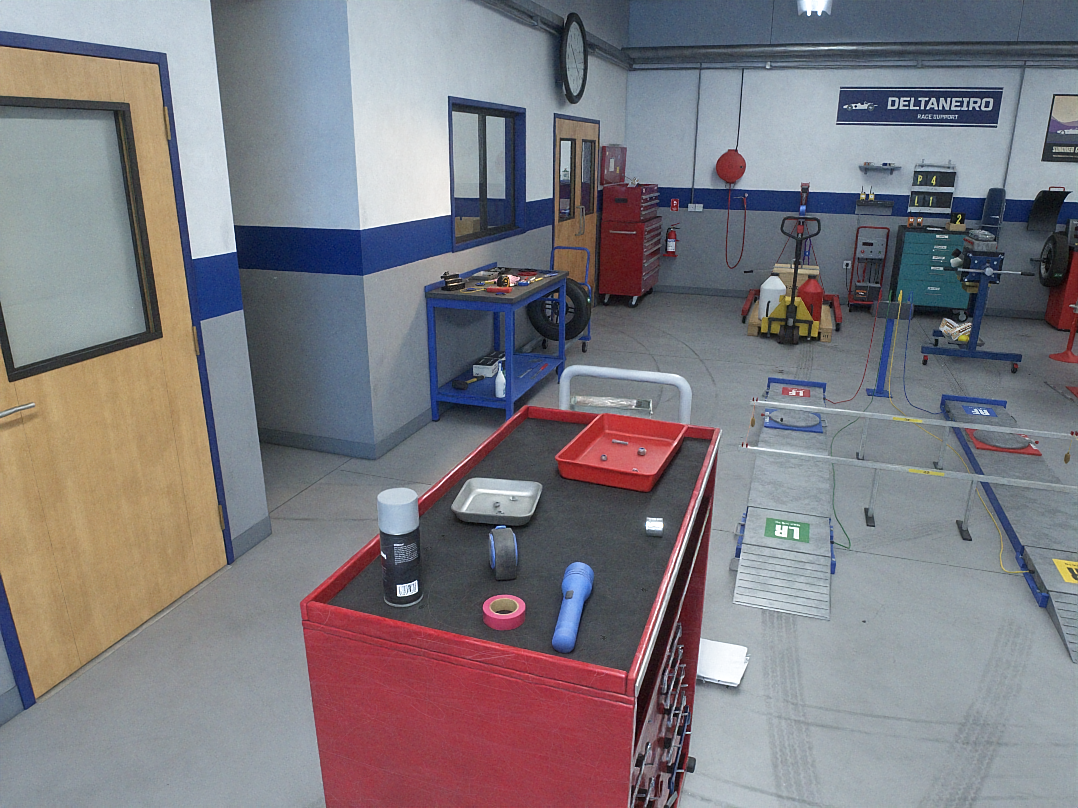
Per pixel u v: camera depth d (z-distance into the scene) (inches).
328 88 149.51
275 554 132.73
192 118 110.37
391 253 170.15
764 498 149.59
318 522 144.44
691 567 57.58
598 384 231.96
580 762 37.87
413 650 39.21
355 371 168.23
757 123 346.73
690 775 85.86
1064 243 302.47
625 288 342.40
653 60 349.37
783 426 187.70
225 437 125.32
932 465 173.10
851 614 116.48
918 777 85.21
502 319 240.11
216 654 105.85
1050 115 307.94
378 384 171.30
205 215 115.30
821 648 108.37
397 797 43.25
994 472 162.30
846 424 199.32
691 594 72.80
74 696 96.73
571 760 38.03
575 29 261.85
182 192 109.76
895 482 163.96
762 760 88.00
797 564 126.46
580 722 37.06
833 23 324.08
